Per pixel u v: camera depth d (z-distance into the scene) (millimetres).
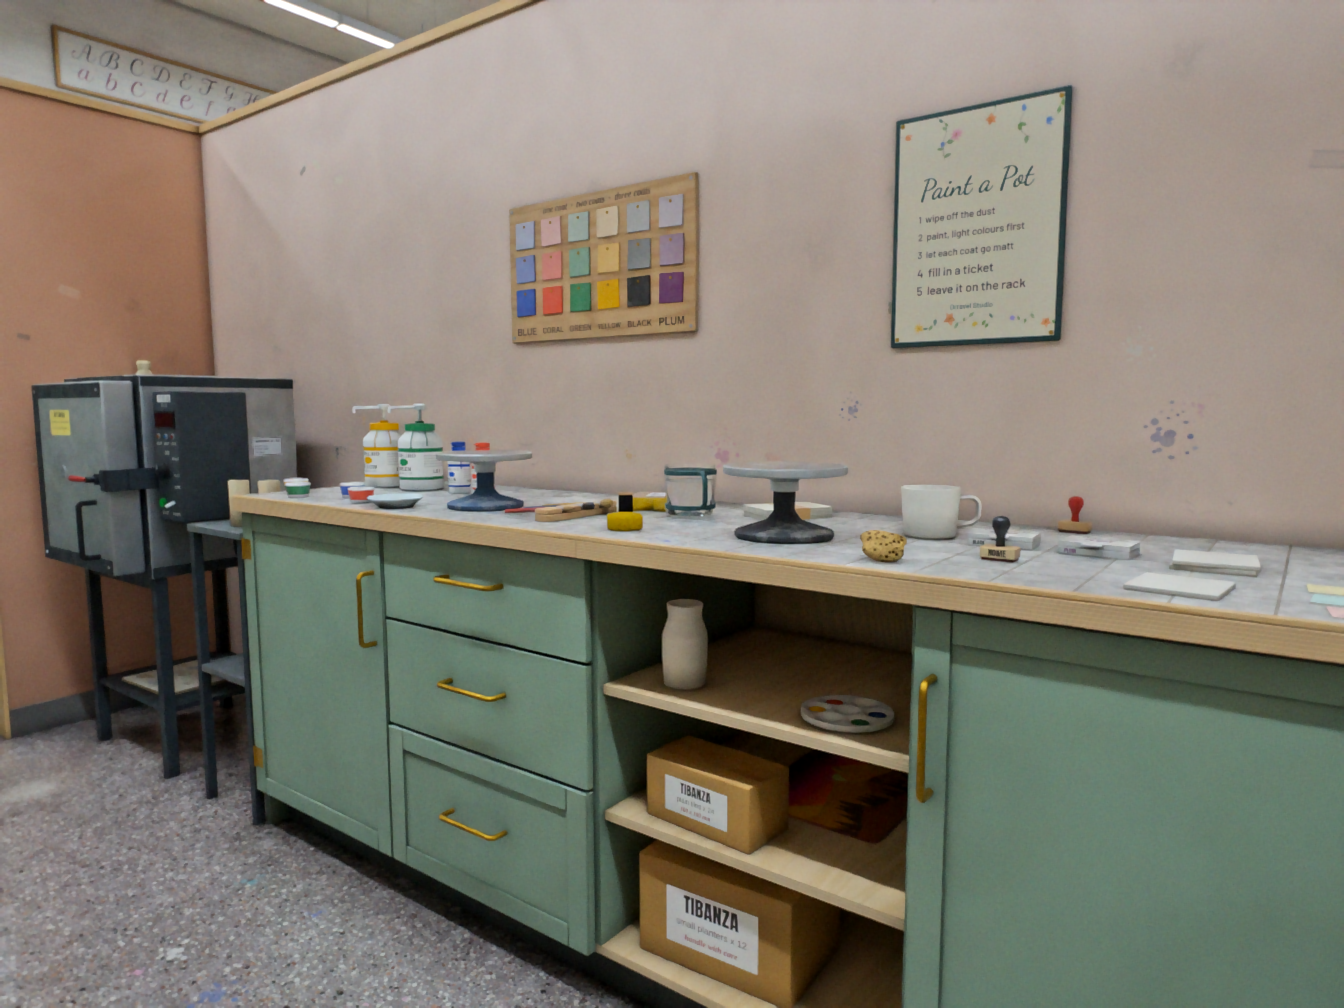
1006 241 1595
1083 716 1055
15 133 2868
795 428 1902
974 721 1137
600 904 1613
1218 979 993
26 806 2454
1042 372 1587
